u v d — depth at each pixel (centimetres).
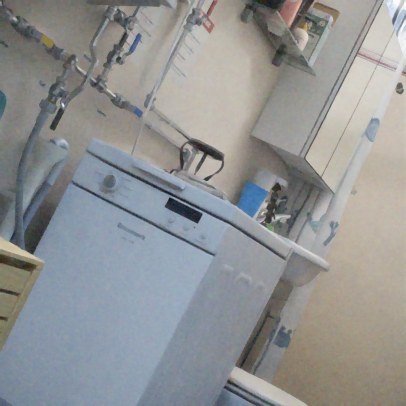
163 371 222.9
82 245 228.3
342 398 474.2
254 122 346.1
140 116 253.2
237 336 263.1
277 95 346.9
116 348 221.0
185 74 281.0
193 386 248.2
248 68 320.0
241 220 224.6
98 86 233.3
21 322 229.2
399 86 462.1
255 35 313.2
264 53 326.5
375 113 401.2
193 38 275.4
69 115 235.5
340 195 400.6
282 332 399.2
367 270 482.7
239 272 240.2
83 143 247.3
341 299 483.8
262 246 247.7
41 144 219.2
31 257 161.8
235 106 324.4
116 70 245.8
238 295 247.7
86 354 222.9
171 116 285.3
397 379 468.1
